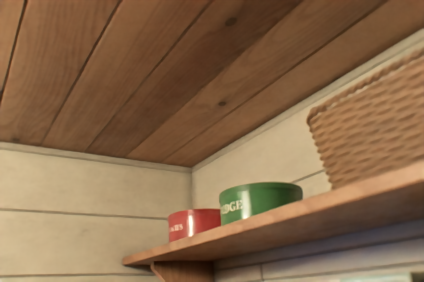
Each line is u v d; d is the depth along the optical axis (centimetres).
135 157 142.2
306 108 106.2
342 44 84.1
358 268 84.8
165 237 141.1
